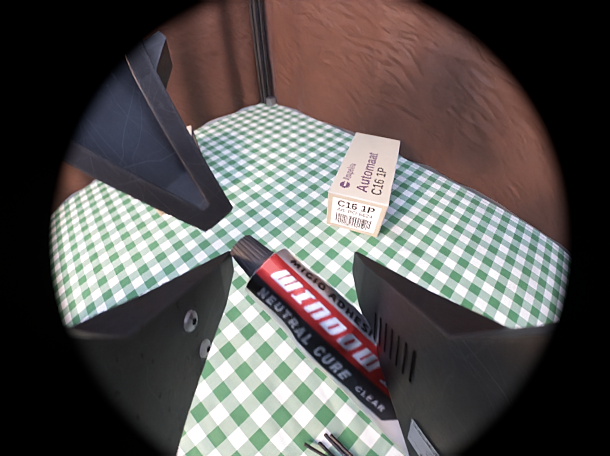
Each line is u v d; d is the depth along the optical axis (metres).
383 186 0.400
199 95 0.674
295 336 0.078
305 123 0.727
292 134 0.682
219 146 0.646
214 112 0.748
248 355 0.310
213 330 0.077
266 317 0.344
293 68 0.689
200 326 0.068
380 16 0.425
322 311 0.077
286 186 0.531
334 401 0.275
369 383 0.073
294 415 0.266
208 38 0.586
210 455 0.233
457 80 0.415
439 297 0.059
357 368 0.073
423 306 0.055
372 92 0.558
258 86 0.793
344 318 0.078
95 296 0.358
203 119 0.728
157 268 0.396
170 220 0.468
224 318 0.342
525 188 0.433
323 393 0.281
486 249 0.418
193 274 0.070
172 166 0.055
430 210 0.482
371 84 0.547
